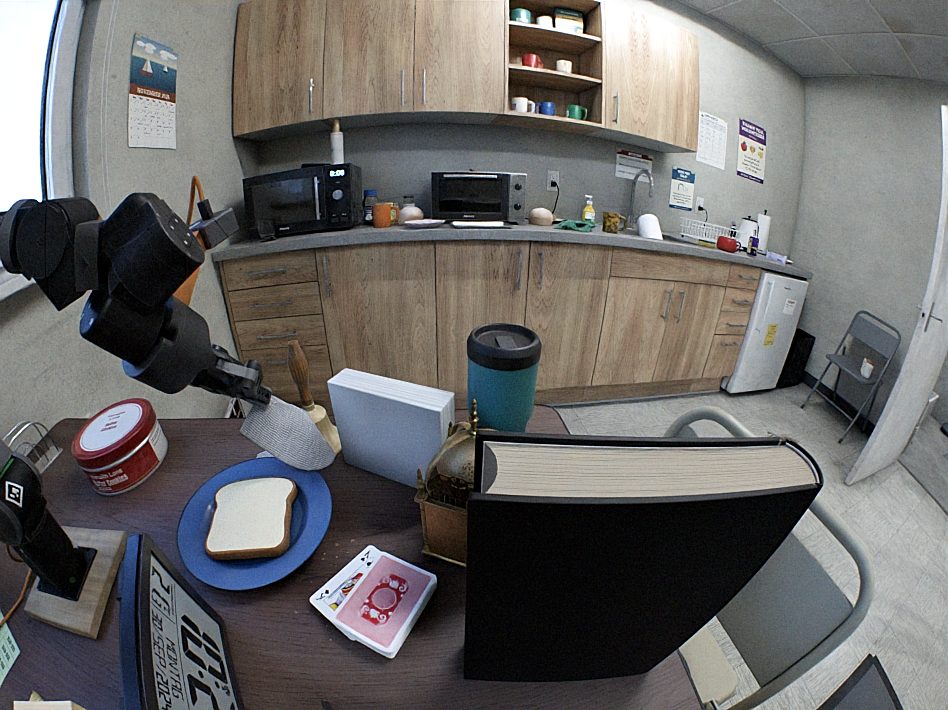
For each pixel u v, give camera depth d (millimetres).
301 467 401
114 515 312
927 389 901
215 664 180
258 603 268
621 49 1191
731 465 125
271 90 1141
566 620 156
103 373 644
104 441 340
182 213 971
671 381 1945
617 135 1528
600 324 1634
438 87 1260
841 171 1402
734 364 1875
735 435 425
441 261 1412
